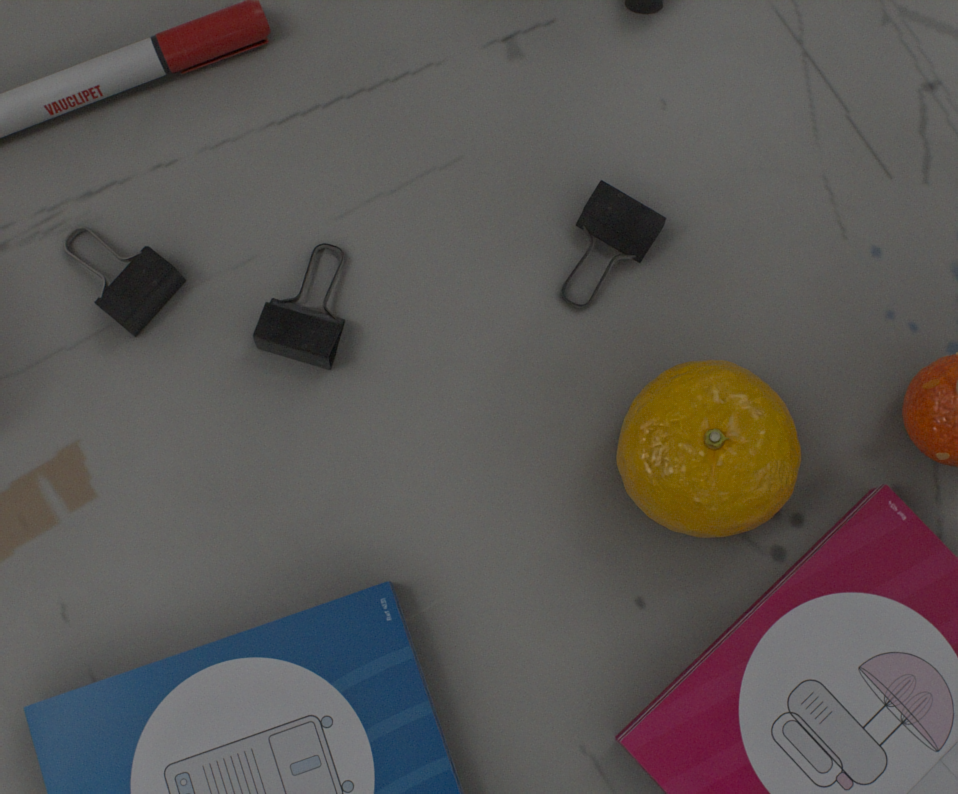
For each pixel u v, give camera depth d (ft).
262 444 1.610
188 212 1.673
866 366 1.656
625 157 1.708
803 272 1.681
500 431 1.623
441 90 1.720
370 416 1.622
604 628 1.574
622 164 1.705
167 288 1.619
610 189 1.641
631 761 1.541
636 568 1.591
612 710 1.553
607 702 1.555
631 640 1.572
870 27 1.761
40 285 1.646
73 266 1.652
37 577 1.566
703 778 1.478
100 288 1.647
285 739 1.478
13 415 1.608
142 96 1.706
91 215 1.668
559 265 1.673
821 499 1.617
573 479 1.613
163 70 1.677
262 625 1.505
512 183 1.695
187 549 1.579
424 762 1.477
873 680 1.508
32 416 1.609
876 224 1.698
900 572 1.537
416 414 1.624
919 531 1.548
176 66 1.678
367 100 1.714
